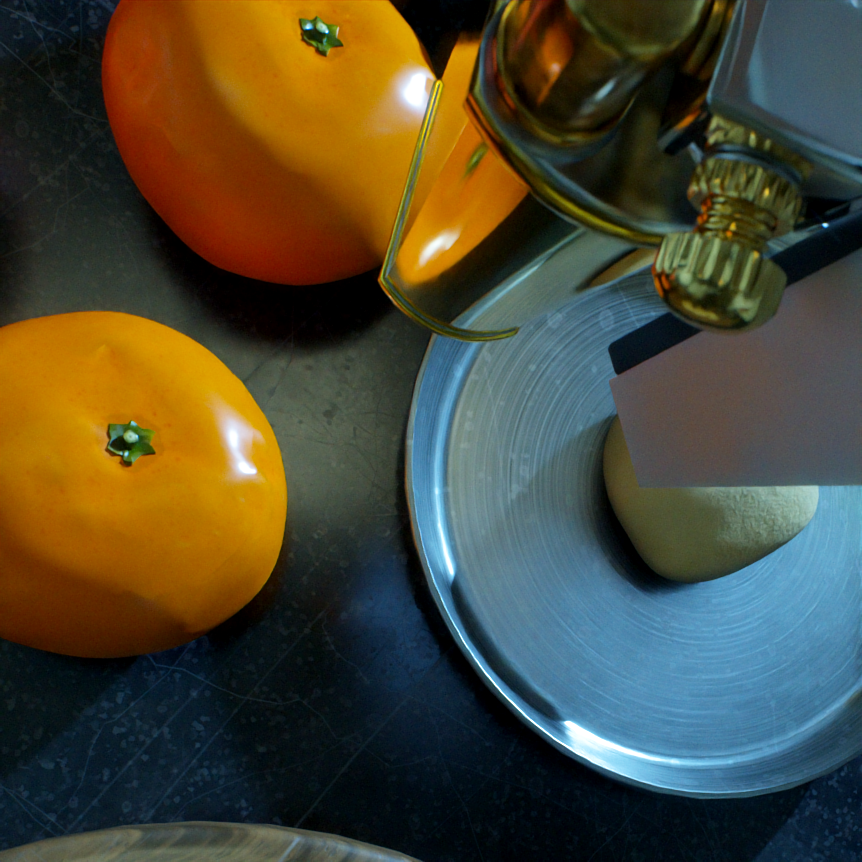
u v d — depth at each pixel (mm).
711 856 268
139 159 204
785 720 275
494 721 252
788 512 253
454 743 249
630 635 263
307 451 242
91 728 225
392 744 245
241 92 194
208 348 237
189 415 194
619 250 55
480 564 252
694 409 54
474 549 251
